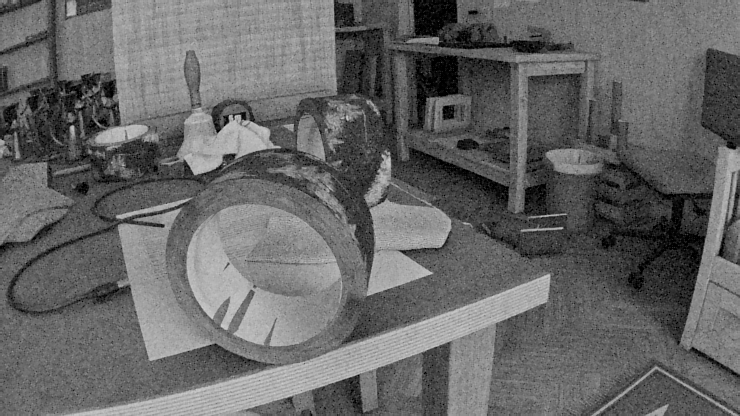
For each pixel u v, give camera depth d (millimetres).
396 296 359
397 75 3223
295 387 301
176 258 271
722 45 1723
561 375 1347
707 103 1785
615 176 2224
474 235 446
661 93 2141
